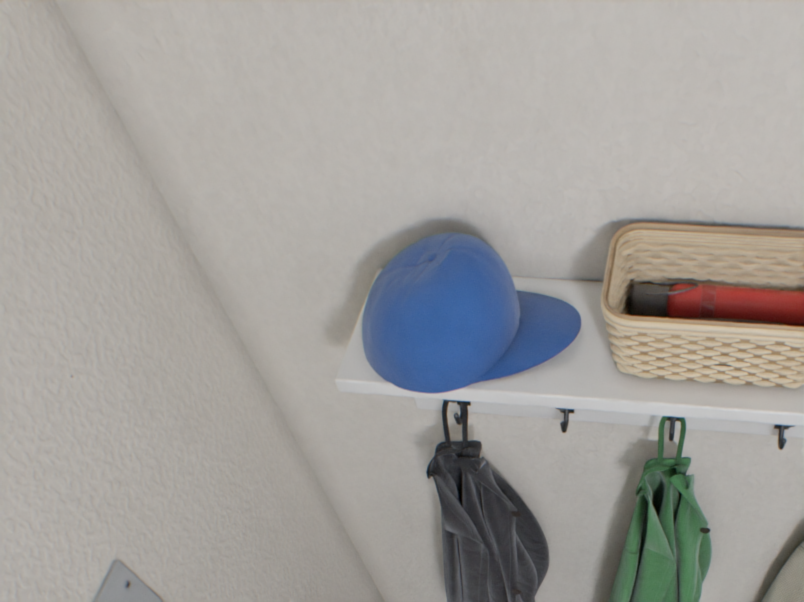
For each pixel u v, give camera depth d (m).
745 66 0.720
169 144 0.862
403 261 0.836
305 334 1.092
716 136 0.779
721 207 0.846
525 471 1.308
